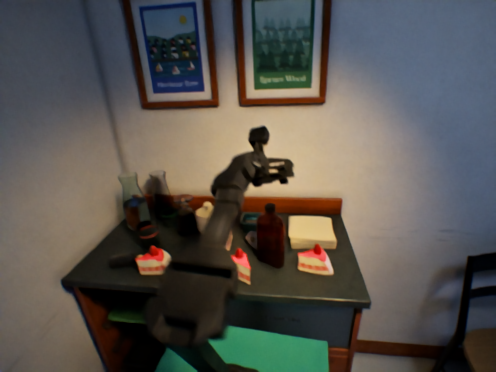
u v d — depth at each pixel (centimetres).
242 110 104.1
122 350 112.2
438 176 104.3
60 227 87.3
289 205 114.1
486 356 100.2
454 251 116.7
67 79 89.3
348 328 79.6
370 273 127.2
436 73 90.3
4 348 69.1
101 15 96.8
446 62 88.6
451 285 124.0
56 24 84.4
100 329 98.5
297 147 107.2
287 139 106.4
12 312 71.6
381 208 113.0
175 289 34.0
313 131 103.8
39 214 79.7
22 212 74.4
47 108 81.9
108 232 111.6
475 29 83.8
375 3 84.7
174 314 31.3
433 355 142.9
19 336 73.5
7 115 69.9
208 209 101.9
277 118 103.6
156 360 113.0
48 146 82.5
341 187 111.6
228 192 48.5
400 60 90.2
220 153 112.5
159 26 94.7
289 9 87.5
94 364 103.5
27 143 75.6
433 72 90.3
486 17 82.2
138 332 124.6
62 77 87.2
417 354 144.1
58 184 86.4
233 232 104.4
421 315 133.6
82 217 96.9
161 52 98.2
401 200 110.4
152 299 32.9
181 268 38.4
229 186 49.3
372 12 85.8
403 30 86.6
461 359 141.5
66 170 89.5
